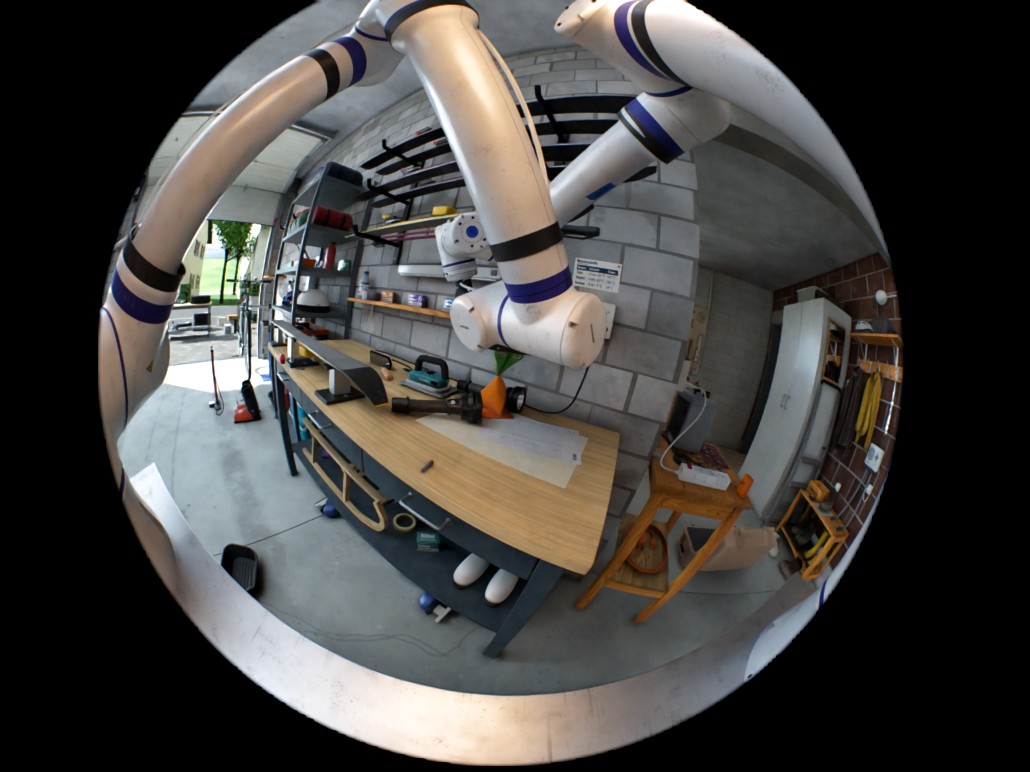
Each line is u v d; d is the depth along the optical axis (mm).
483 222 254
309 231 1167
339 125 1468
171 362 1369
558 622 668
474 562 734
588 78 645
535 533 337
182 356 1700
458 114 163
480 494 416
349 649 341
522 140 189
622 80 570
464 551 860
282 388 1067
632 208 718
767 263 1621
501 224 239
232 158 92
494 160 194
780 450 1143
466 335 421
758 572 559
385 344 1368
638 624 583
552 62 696
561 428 773
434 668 384
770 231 1113
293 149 1521
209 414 1176
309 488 1128
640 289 747
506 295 363
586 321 288
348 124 1495
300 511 931
